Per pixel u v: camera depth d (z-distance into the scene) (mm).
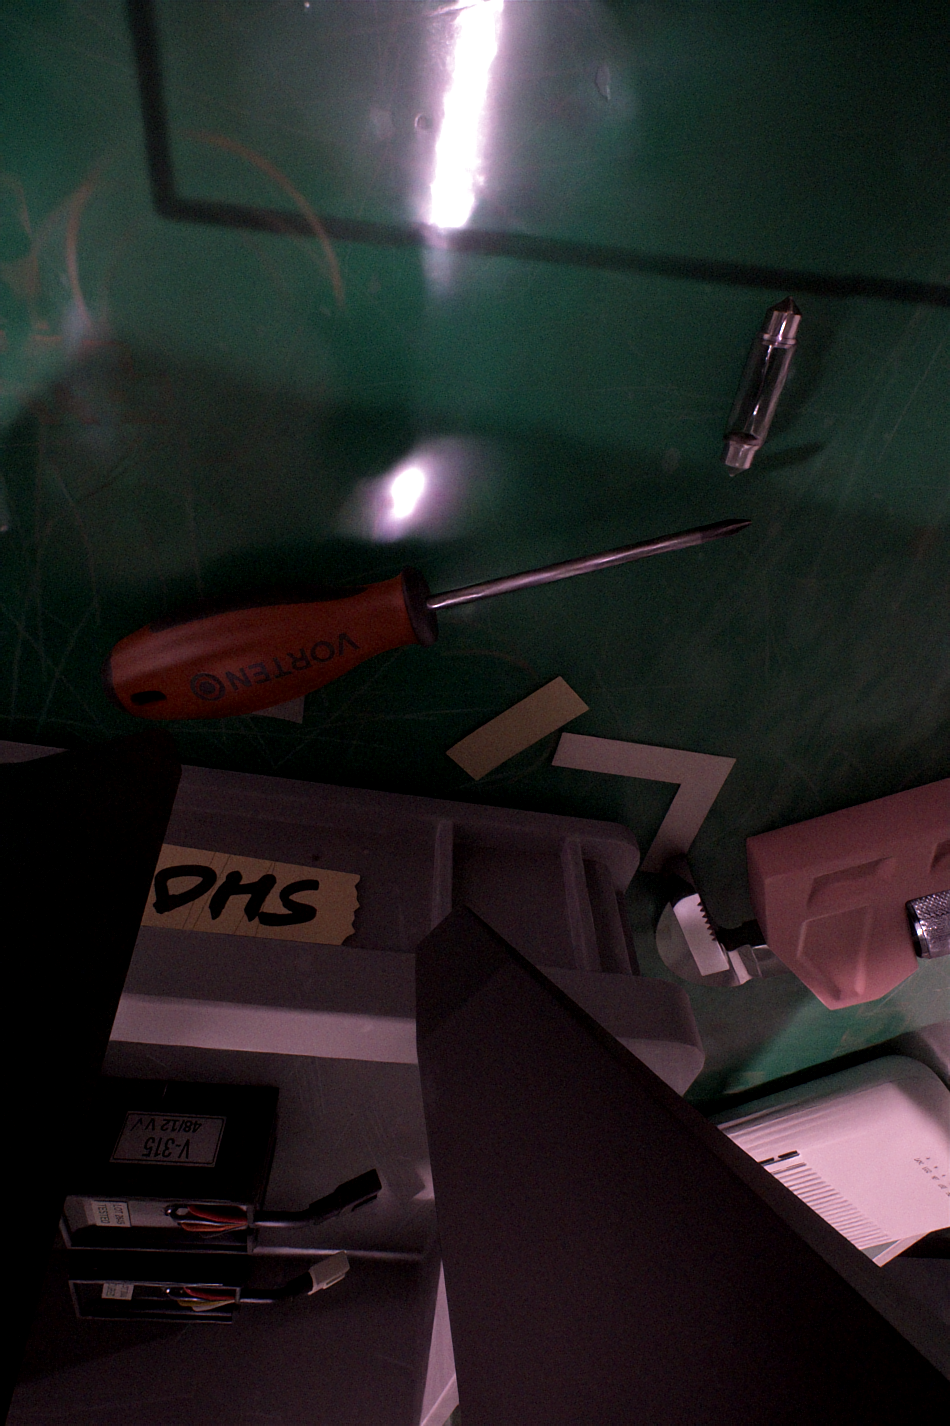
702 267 133
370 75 116
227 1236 276
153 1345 342
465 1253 76
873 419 150
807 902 209
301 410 146
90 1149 254
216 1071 276
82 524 158
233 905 167
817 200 128
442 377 143
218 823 187
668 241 131
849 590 174
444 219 128
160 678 152
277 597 152
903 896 206
